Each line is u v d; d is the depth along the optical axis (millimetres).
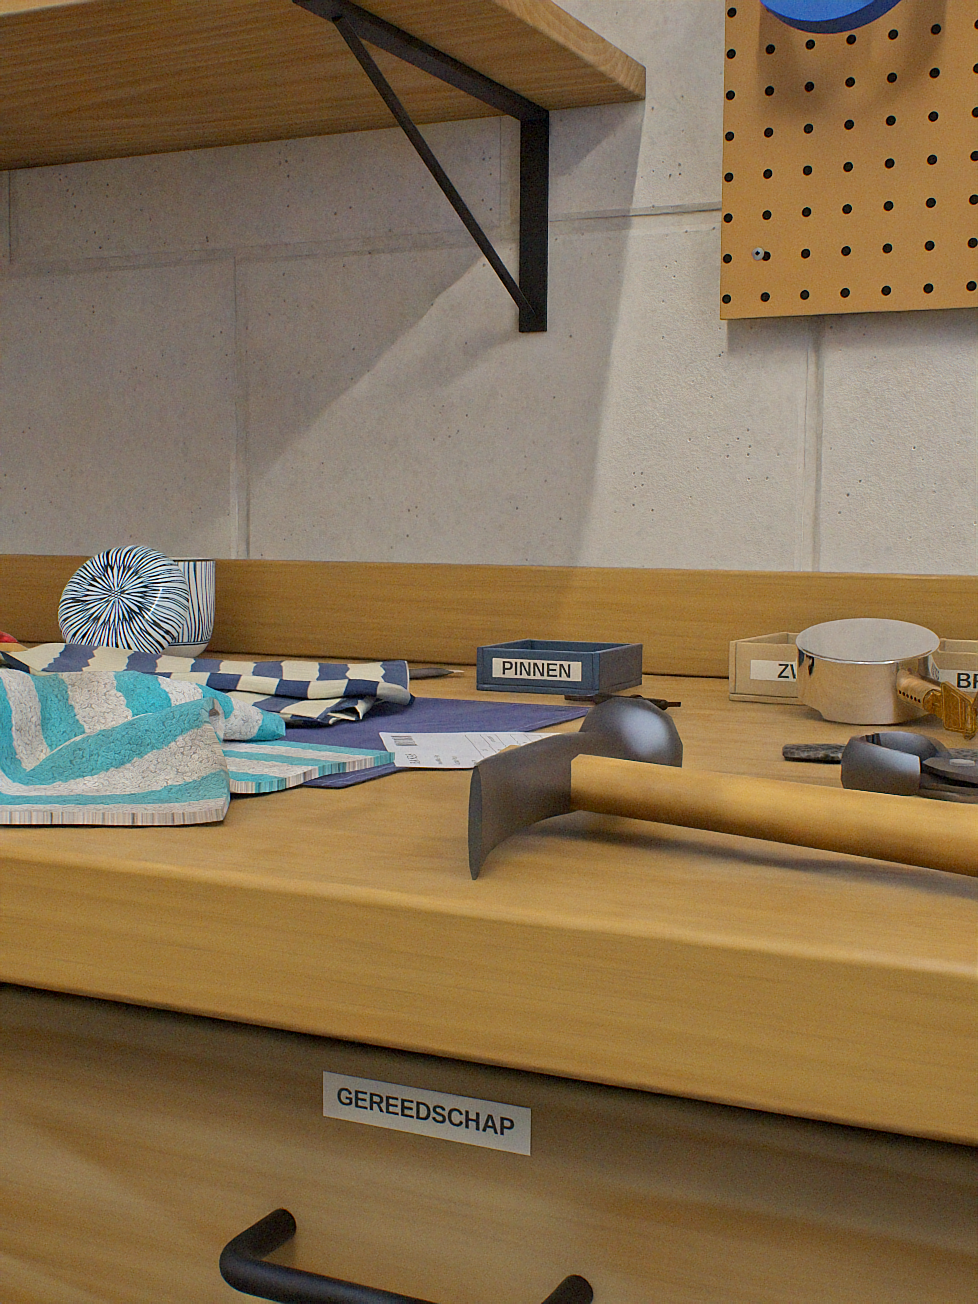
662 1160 455
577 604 1094
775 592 1034
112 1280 545
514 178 1127
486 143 1134
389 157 1168
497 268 1070
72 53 980
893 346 1023
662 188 1081
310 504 1218
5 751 604
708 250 1071
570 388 1120
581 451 1120
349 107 1105
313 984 465
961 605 985
